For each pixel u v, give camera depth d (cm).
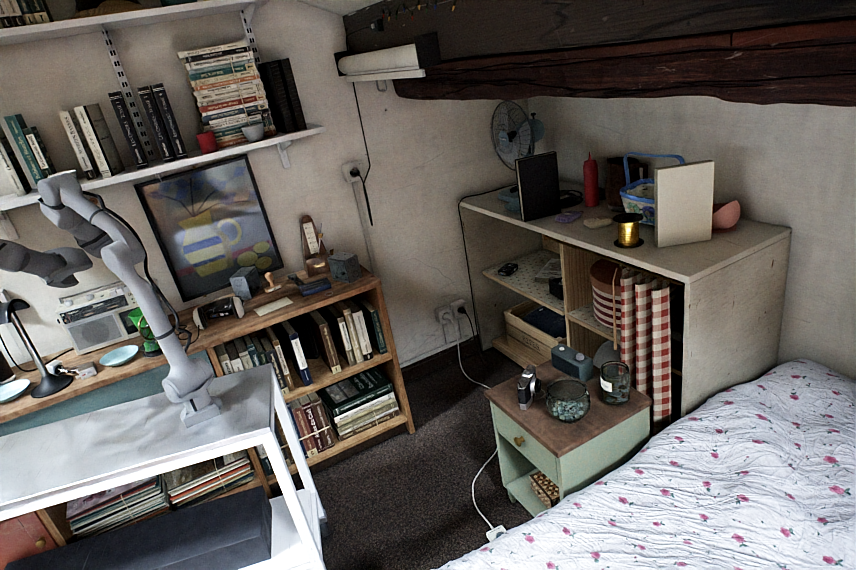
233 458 201.1
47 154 167.4
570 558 118.5
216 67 174.5
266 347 194.9
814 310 161.9
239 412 139.5
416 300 253.7
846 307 153.3
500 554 123.1
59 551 156.7
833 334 159.2
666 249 160.9
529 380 156.0
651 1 86.2
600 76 121.8
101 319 181.0
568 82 131.6
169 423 140.2
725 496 124.4
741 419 142.5
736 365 167.1
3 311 150.3
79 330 179.1
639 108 194.7
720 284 150.5
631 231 165.2
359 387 224.2
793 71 85.4
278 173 207.7
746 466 130.9
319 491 206.7
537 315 255.7
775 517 117.6
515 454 180.4
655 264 153.1
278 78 180.1
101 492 184.8
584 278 210.6
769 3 71.0
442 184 241.9
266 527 158.5
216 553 148.6
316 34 199.1
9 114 165.0
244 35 188.3
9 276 177.2
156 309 130.7
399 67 161.7
